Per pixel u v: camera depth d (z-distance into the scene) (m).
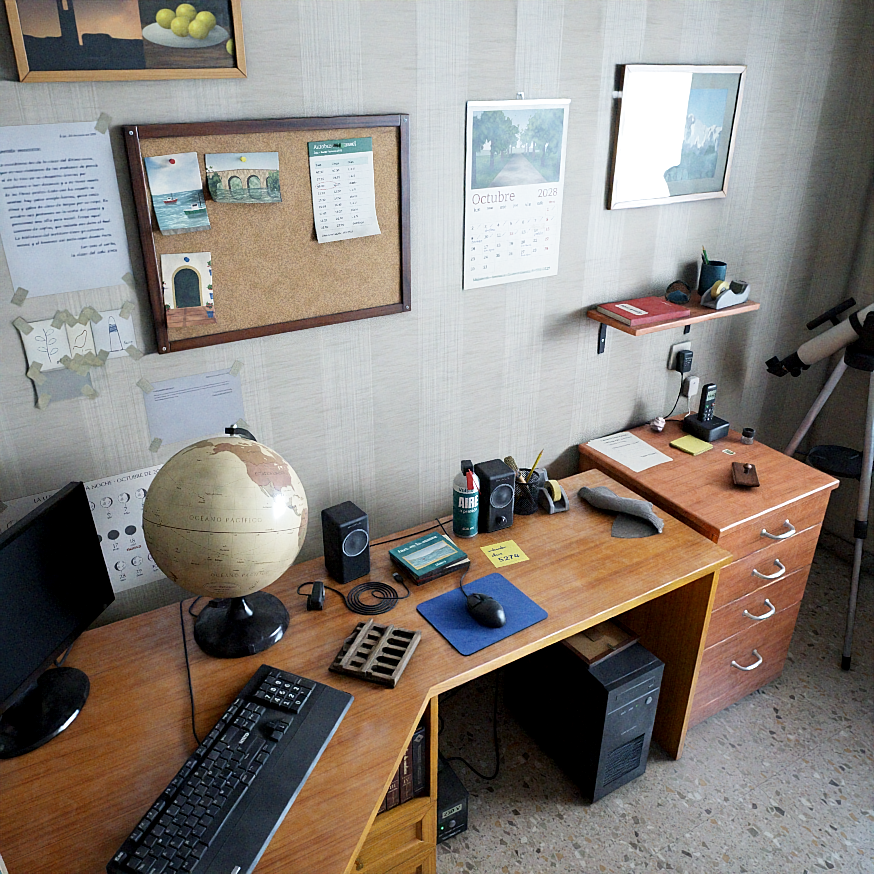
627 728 2.000
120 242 1.489
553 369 2.216
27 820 1.214
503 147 1.846
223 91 1.482
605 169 2.036
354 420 1.930
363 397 1.917
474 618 1.659
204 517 1.362
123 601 1.789
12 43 1.269
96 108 1.382
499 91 1.787
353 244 1.734
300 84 1.551
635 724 2.013
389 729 1.390
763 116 2.265
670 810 2.051
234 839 1.177
